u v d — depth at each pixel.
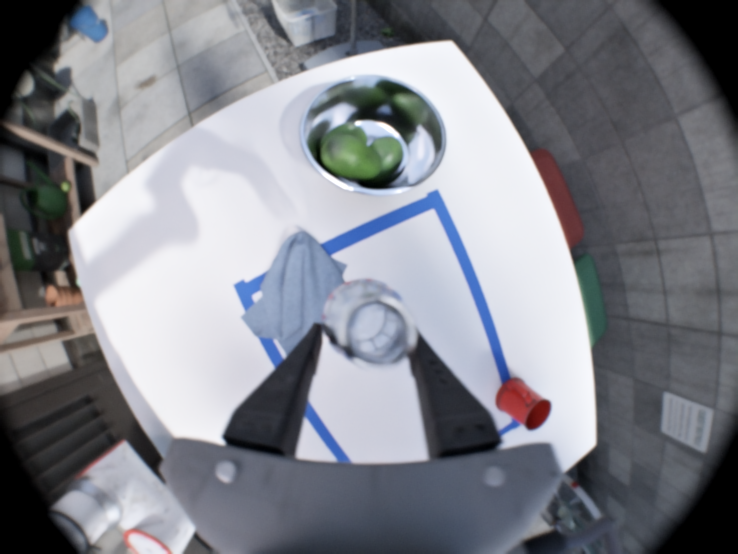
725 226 0.303
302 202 0.434
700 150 0.302
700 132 0.284
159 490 0.275
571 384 0.501
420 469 0.050
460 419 0.072
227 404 0.425
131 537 0.194
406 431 0.459
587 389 0.509
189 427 0.416
